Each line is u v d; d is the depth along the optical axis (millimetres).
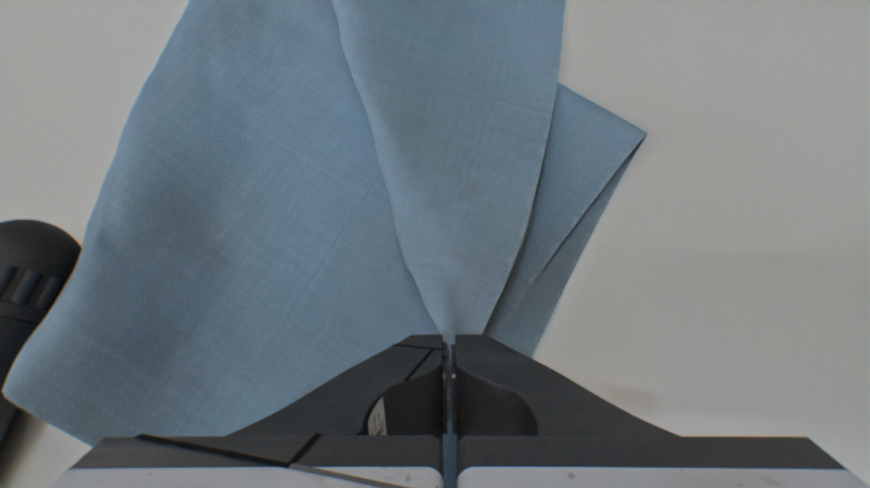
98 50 190
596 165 171
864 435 155
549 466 53
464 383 103
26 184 175
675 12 199
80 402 135
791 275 169
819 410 157
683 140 183
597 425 78
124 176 156
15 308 136
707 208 176
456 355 110
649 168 180
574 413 83
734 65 192
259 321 160
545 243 165
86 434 136
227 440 59
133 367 142
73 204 173
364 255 165
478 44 184
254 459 55
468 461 54
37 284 139
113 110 183
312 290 163
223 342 156
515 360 107
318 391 92
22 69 188
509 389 93
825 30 197
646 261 170
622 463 53
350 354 157
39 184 175
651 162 180
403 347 116
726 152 182
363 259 165
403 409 97
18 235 140
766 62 193
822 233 174
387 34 172
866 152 182
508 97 175
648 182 178
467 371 101
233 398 153
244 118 179
